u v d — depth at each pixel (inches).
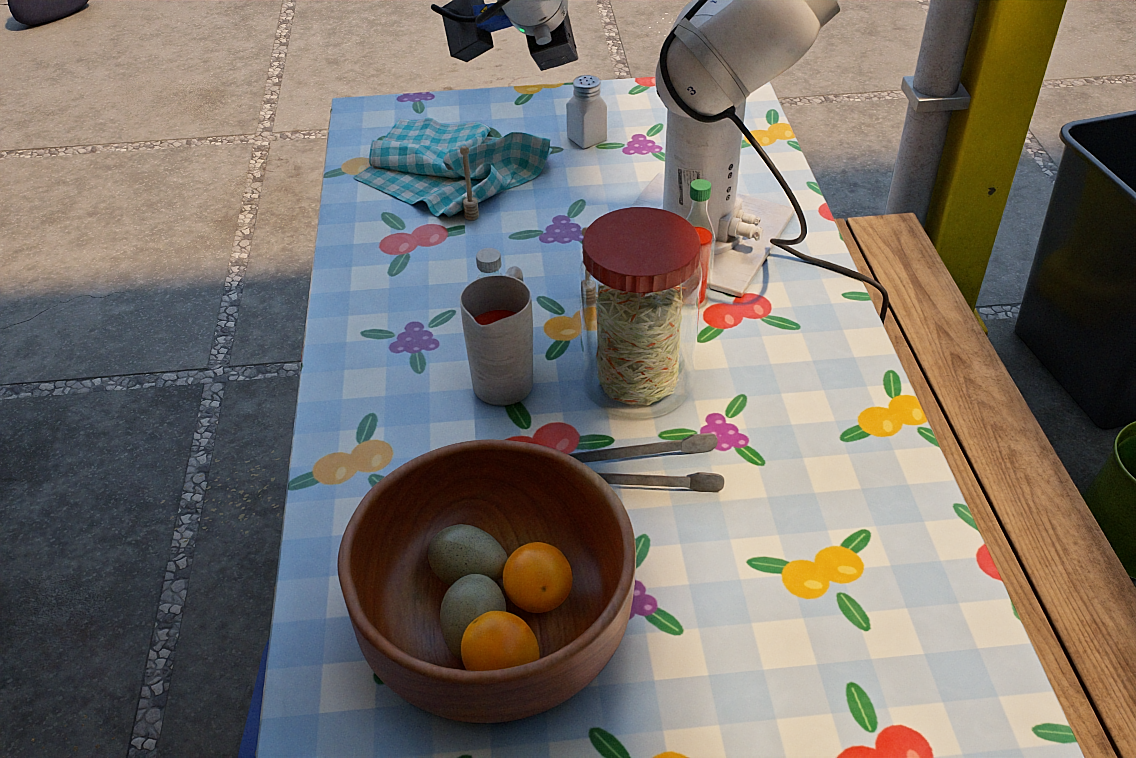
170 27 142.11
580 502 42.10
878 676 39.28
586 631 36.03
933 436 47.66
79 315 100.44
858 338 52.35
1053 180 113.35
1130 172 88.39
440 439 48.09
